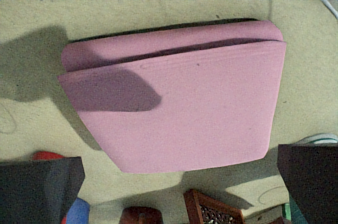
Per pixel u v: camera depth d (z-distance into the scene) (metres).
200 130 0.174
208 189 0.347
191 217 0.319
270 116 0.166
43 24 0.148
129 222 0.388
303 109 0.207
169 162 0.209
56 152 0.279
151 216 0.399
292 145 0.088
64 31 0.153
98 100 0.153
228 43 0.134
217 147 0.191
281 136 0.241
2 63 0.173
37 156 0.274
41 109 0.217
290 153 0.089
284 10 0.135
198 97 0.149
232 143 0.188
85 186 0.355
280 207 0.420
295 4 0.130
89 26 0.151
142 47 0.141
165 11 0.143
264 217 0.447
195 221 0.312
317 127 0.228
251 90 0.145
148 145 0.189
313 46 0.153
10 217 0.062
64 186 0.093
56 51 0.166
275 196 0.382
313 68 0.169
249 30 0.132
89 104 0.156
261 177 0.318
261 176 0.315
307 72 0.173
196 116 0.163
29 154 0.289
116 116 0.164
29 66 0.176
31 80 0.188
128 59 0.144
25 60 0.171
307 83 0.182
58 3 0.136
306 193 0.077
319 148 0.069
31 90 0.197
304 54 0.160
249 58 0.126
